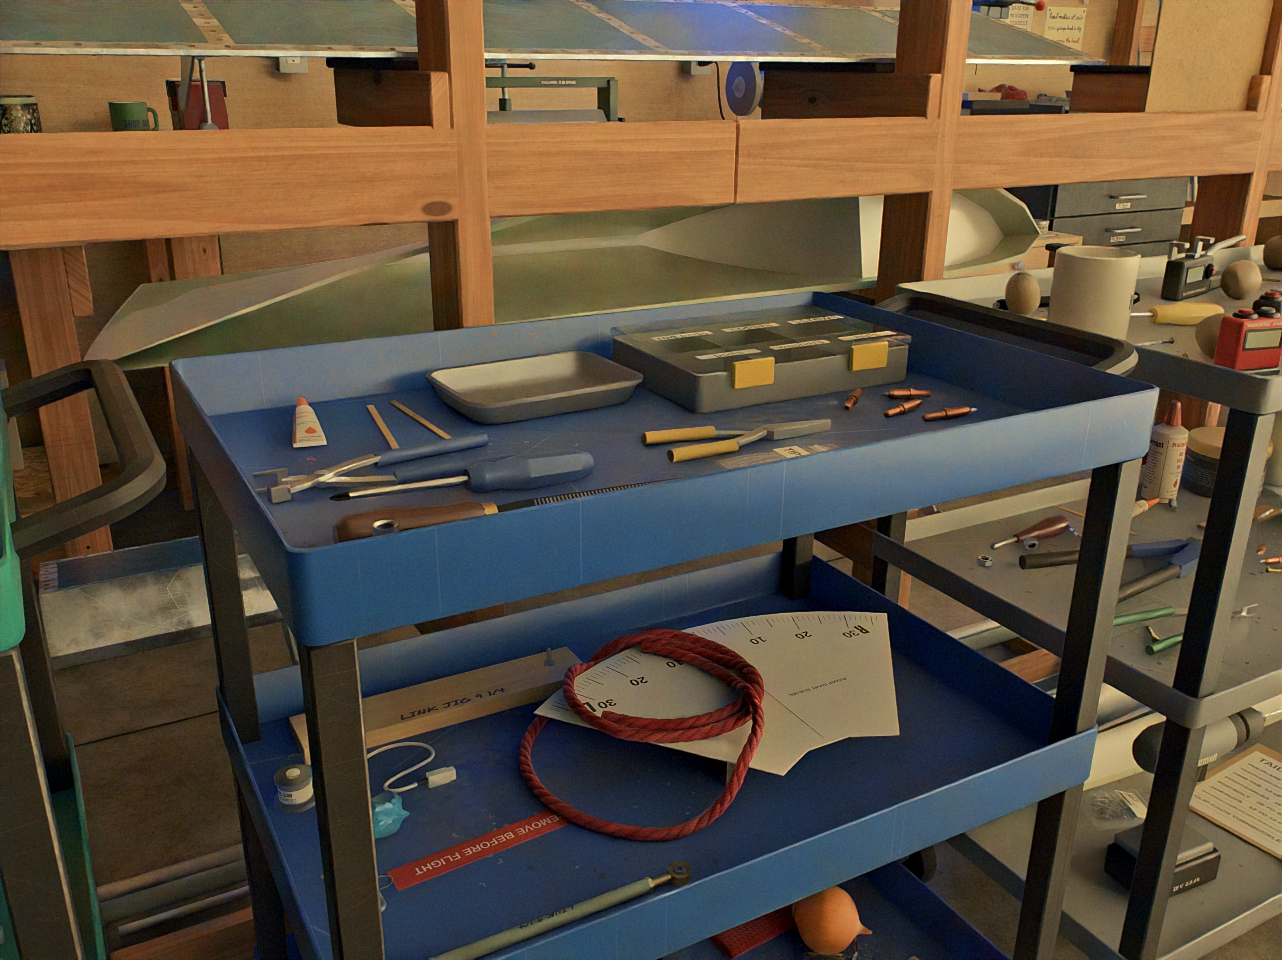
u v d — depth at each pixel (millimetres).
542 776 1031
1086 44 4126
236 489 716
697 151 1205
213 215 990
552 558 668
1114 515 934
